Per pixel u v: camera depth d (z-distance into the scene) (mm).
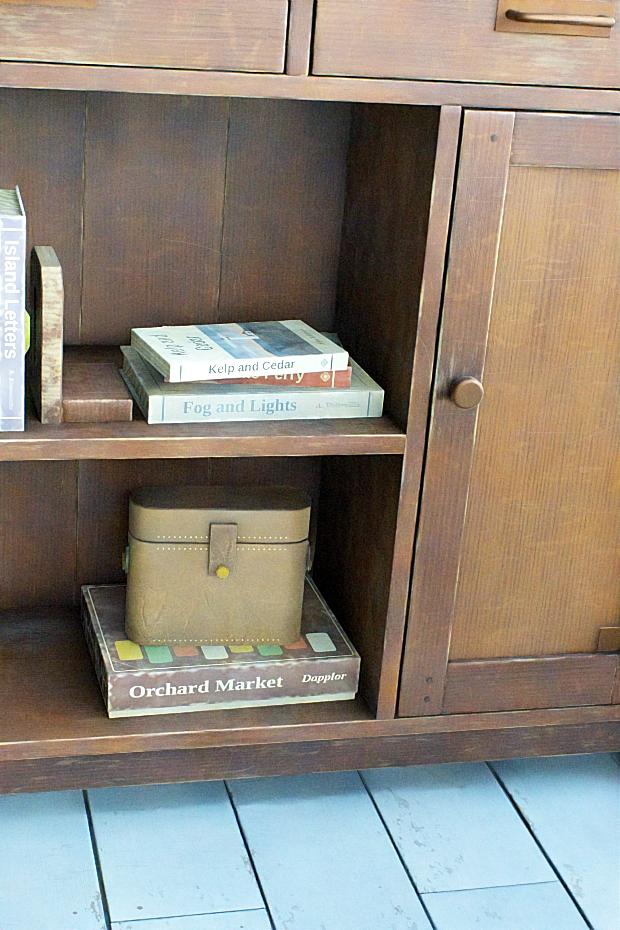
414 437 1420
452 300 1376
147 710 1503
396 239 1436
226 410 1410
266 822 1522
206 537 1498
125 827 1497
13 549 1671
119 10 1213
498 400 1434
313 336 1465
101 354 1577
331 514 1683
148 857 1455
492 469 1460
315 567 1756
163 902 1394
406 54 1281
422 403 1409
